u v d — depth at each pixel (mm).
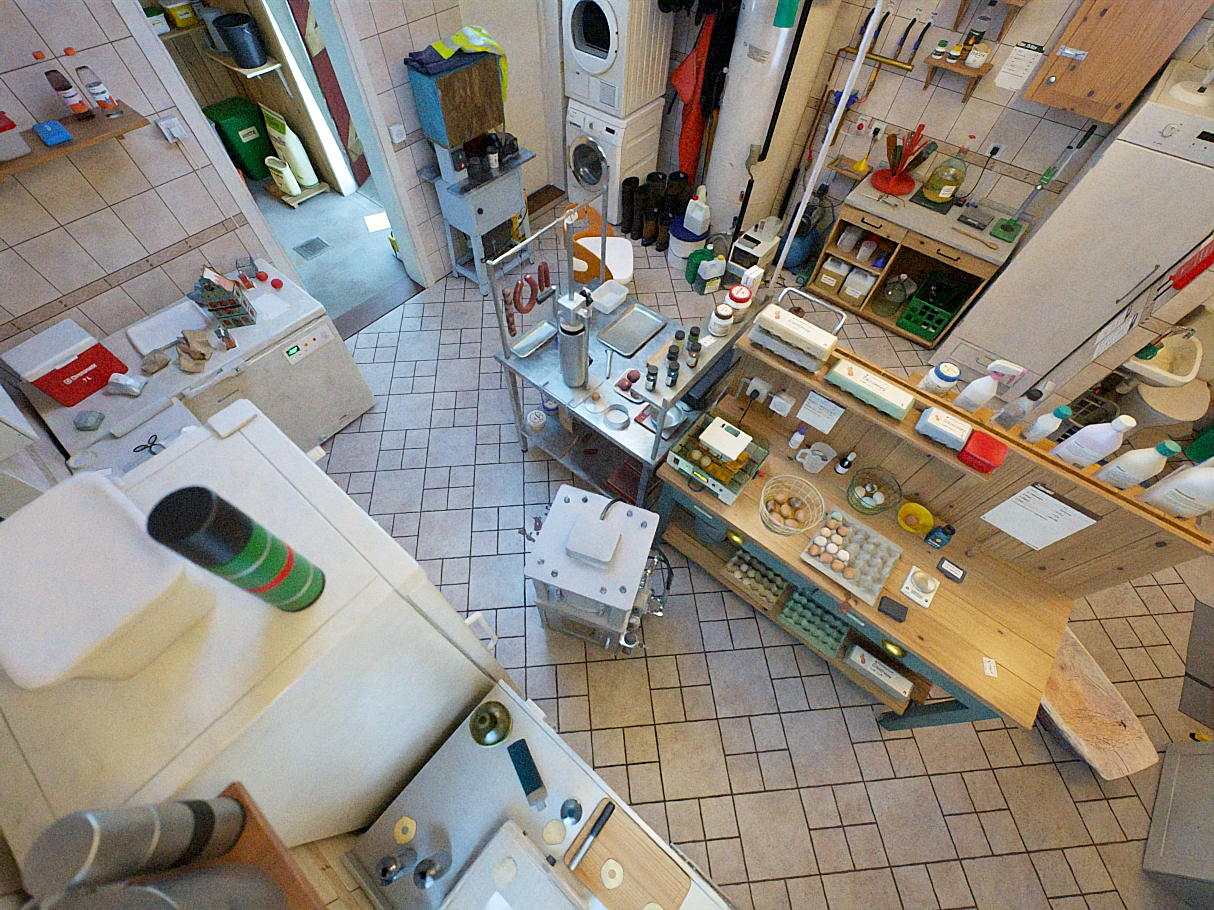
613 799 1496
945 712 1963
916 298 3527
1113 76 2449
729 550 2646
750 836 2180
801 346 1791
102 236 2367
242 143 4552
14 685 779
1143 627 2675
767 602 2477
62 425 2232
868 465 2106
